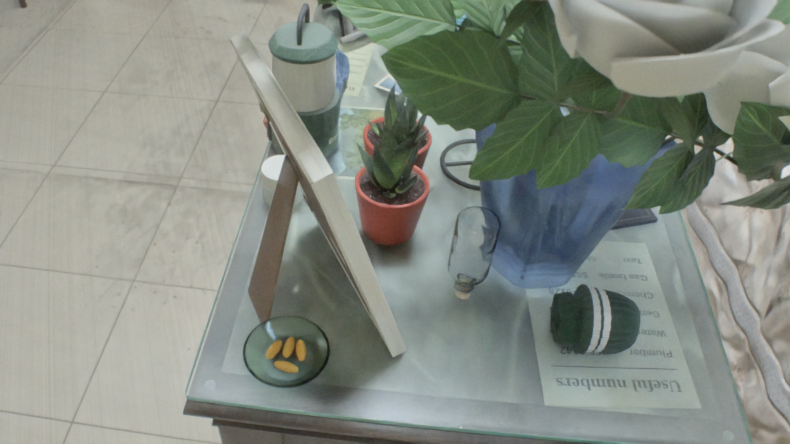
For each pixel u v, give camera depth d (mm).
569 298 589
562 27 214
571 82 242
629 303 583
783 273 1176
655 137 360
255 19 2622
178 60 2375
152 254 1701
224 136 2068
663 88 211
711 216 1482
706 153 387
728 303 1361
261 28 2570
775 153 331
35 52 2380
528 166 336
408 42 303
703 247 1519
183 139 2047
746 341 1280
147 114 2132
